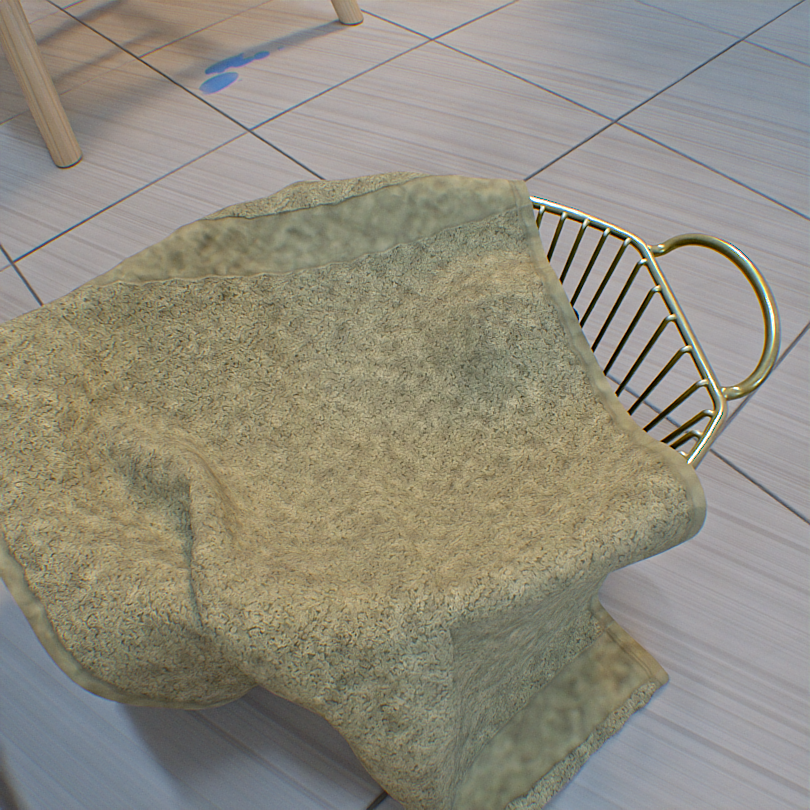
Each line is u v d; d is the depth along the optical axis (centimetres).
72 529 28.3
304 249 40.7
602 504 28.1
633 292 55.5
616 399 35.0
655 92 74.6
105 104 80.2
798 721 35.4
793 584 40.1
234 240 39.6
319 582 26.4
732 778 34.0
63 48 91.8
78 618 25.6
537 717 35.9
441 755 27.3
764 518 42.9
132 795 35.0
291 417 38.6
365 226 40.9
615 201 62.8
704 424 47.4
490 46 83.0
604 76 77.2
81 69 87.0
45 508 29.0
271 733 36.7
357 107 75.3
